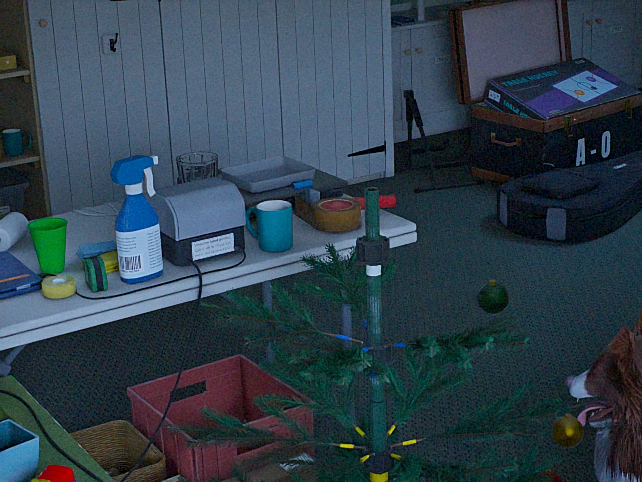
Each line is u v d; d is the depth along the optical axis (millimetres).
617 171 5212
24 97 4879
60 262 2659
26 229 2870
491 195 5486
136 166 2533
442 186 5587
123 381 3863
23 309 2480
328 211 2827
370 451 2285
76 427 3587
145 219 2562
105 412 3669
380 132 5704
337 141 5588
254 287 4564
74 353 4074
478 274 4599
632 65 7076
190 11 5031
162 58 5019
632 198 5058
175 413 3367
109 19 4853
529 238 4945
